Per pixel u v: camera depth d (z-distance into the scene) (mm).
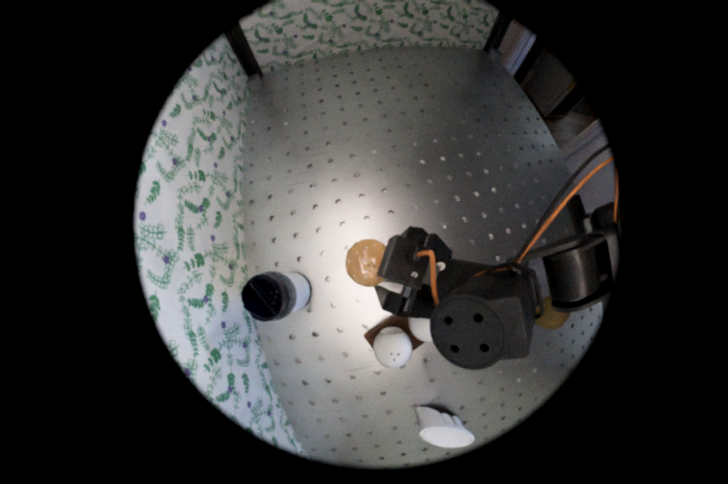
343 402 317
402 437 294
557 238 402
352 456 276
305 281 351
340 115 470
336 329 355
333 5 366
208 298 243
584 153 837
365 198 417
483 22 451
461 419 304
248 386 247
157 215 172
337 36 474
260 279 255
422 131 461
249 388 247
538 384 314
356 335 353
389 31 489
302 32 426
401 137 455
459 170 437
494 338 108
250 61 428
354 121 465
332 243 394
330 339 350
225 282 297
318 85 499
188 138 242
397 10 415
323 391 322
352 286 375
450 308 131
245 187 421
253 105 484
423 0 382
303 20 388
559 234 405
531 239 145
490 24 456
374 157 441
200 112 271
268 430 223
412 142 452
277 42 430
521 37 912
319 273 380
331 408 312
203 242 263
